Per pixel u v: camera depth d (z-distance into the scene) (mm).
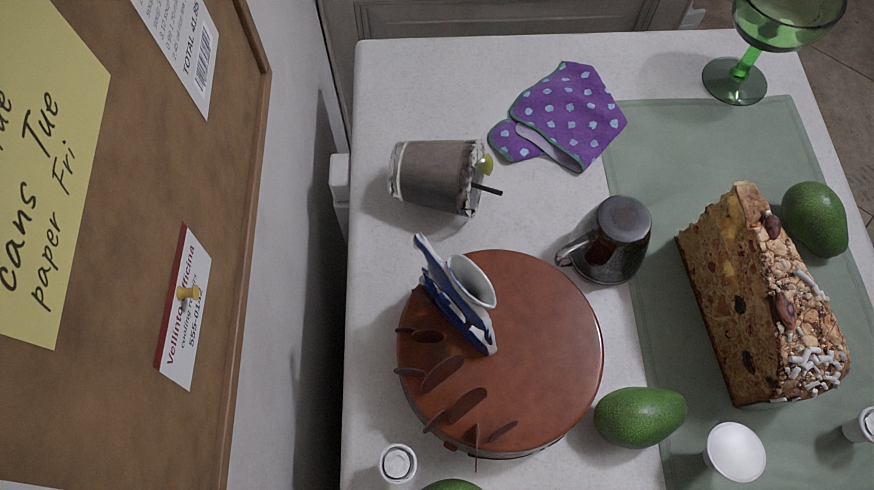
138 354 295
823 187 622
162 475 317
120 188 282
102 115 268
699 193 688
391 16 914
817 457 562
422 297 568
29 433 213
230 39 452
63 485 232
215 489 385
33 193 217
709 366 601
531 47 789
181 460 342
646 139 722
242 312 443
